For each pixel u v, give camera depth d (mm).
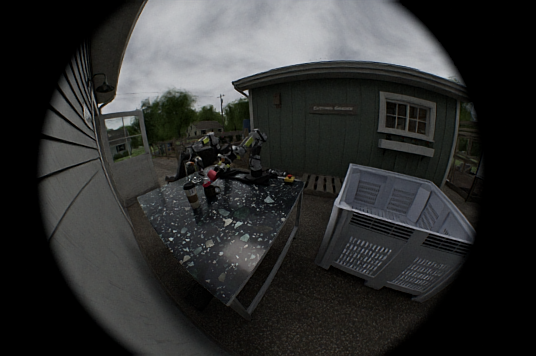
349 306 517
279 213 678
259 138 1016
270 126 2926
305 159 2802
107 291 105
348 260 713
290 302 662
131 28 366
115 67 723
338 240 737
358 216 635
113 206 779
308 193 2157
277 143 3003
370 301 485
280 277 880
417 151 1338
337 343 292
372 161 2053
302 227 1445
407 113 1351
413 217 903
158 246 1125
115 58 552
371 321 339
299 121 2554
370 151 2017
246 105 38314
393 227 460
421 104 1079
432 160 1248
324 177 2637
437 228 450
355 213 620
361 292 585
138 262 558
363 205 1441
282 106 2602
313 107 2268
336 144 2342
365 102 1743
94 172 498
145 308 202
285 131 2795
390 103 2796
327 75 1782
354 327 355
